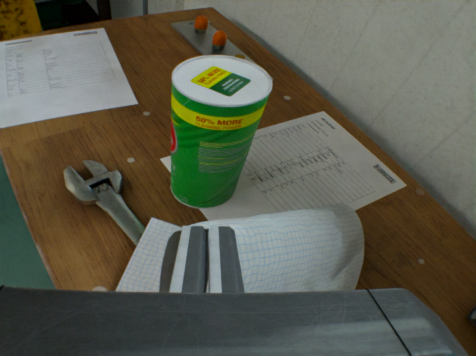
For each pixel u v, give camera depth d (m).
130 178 0.385
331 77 0.553
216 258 0.111
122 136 0.418
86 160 0.373
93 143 0.405
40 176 0.369
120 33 0.544
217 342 0.062
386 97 0.484
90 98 0.447
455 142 0.427
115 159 0.397
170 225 0.338
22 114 0.415
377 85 0.486
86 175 0.379
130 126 0.429
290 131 0.464
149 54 0.519
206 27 0.551
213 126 0.245
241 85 0.241
